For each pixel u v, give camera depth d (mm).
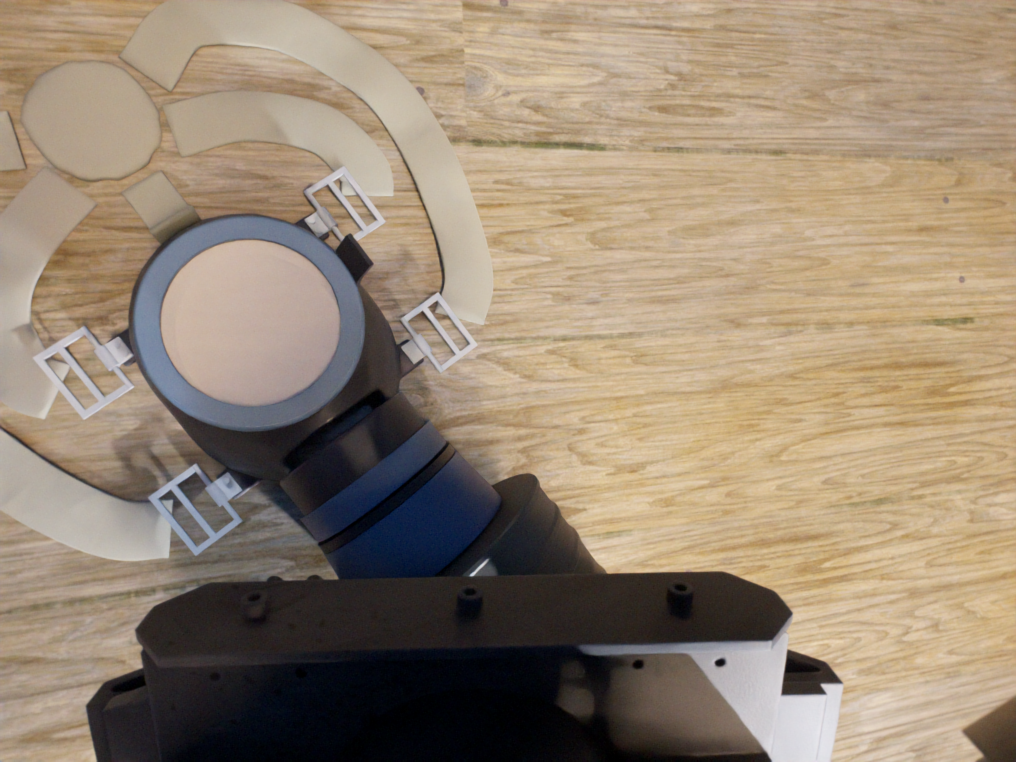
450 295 244
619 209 267
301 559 226
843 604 278
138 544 211
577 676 115
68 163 213
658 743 119
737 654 114
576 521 251
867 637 279
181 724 114
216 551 219
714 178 280
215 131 227
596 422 257
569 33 268
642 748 120
